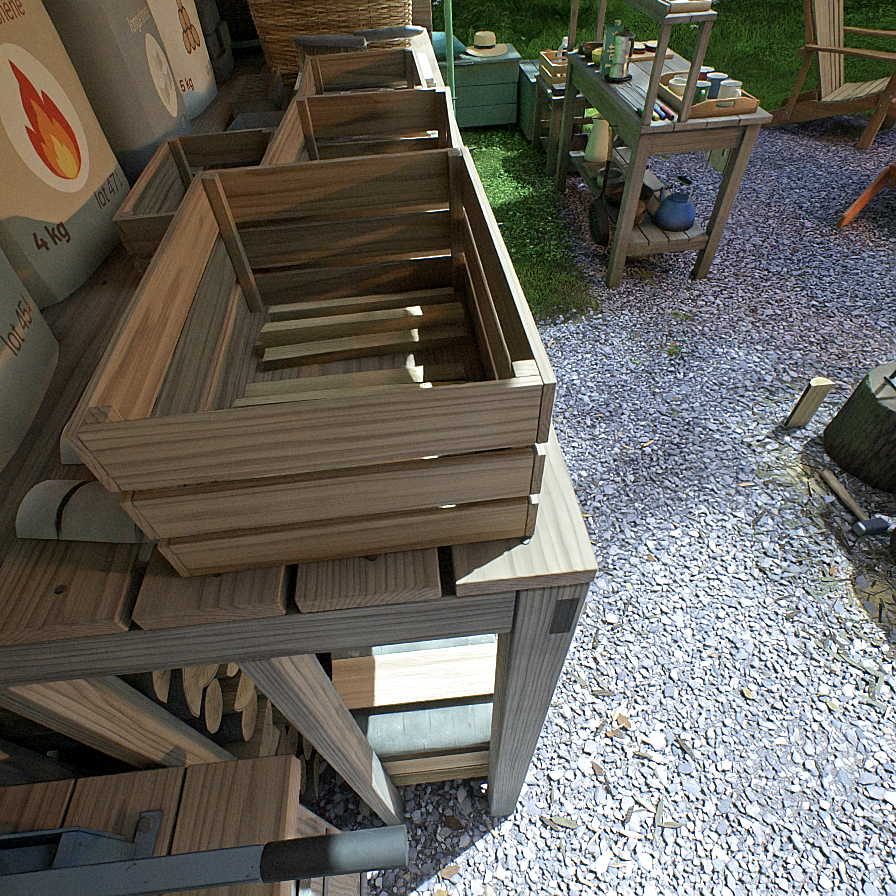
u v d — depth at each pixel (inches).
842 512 71.91
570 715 56.82
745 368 92.00
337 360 21.86
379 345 21.50
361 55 40.16
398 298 23.66
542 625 18.09
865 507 72.17
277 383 20.13
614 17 278.68
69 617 15.19
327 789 53.62
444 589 16.15
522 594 16.20
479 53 161.00
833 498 73.20
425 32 62.75
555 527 16.43
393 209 24.23
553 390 11.73
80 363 23.12
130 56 31.28
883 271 110.18
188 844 23.47
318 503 13.82
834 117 169.24
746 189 138.02
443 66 157.82
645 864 48.16
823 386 76.39
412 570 15.67
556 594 16.42
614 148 136.51
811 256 115.94
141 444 11.59
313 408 11.39
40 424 20.64
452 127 27.08
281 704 21.62
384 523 14.82
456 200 21.71
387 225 22.73
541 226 128.80
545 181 146.92
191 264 18.34
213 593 15.48
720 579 66.45
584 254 120.97
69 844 19.72
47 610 15.37
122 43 30.62
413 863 49.21
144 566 16.84
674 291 108.54
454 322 22.13
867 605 63.05
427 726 39.05
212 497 13.18
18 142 23.37
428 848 49.60
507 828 50.48
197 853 17.72
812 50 145.74
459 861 49.09
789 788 51.47
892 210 127.82
